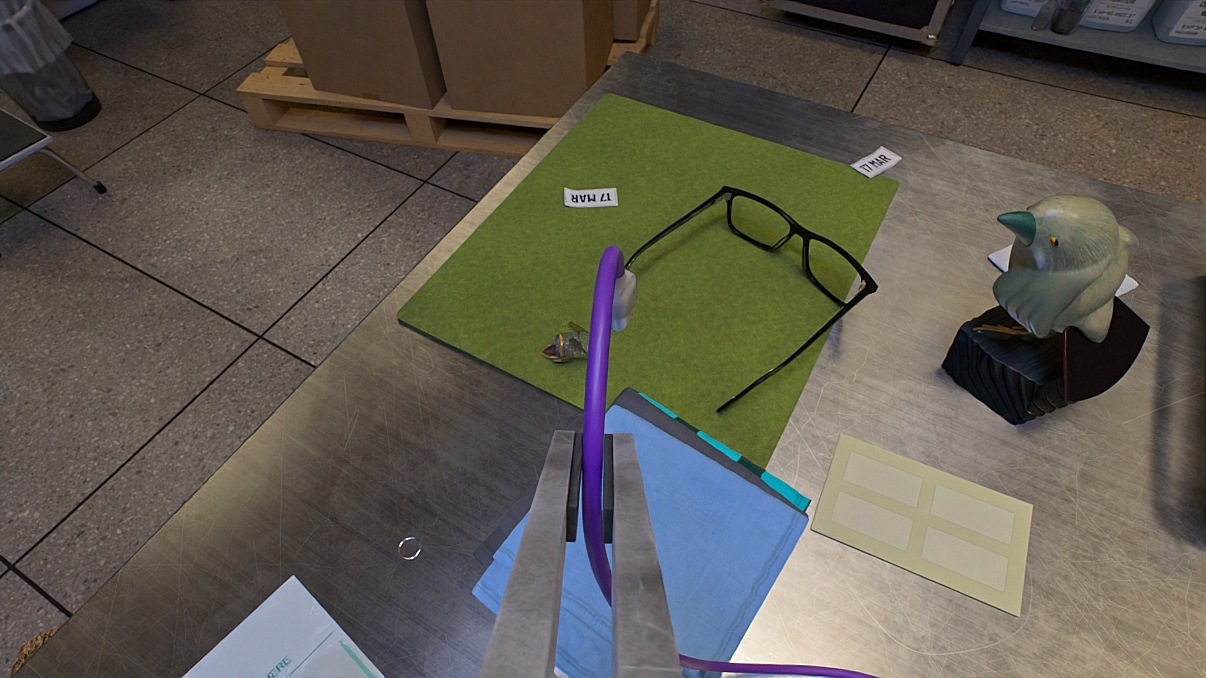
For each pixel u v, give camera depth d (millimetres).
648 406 438
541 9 1642
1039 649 355
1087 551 384
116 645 378
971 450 424
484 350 485
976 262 517
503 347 485
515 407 459
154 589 395
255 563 402
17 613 1283
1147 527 391
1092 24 2033
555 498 127
